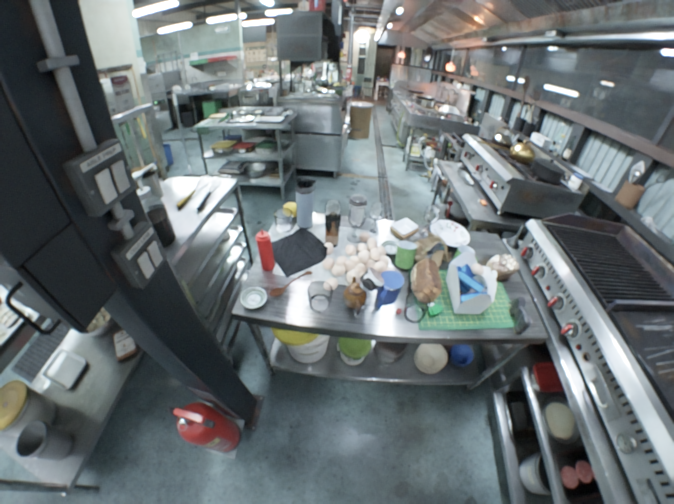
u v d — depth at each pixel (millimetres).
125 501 686
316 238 1177
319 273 1013
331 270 997
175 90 4837
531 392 832
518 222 1500
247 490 835
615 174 1252
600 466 408
